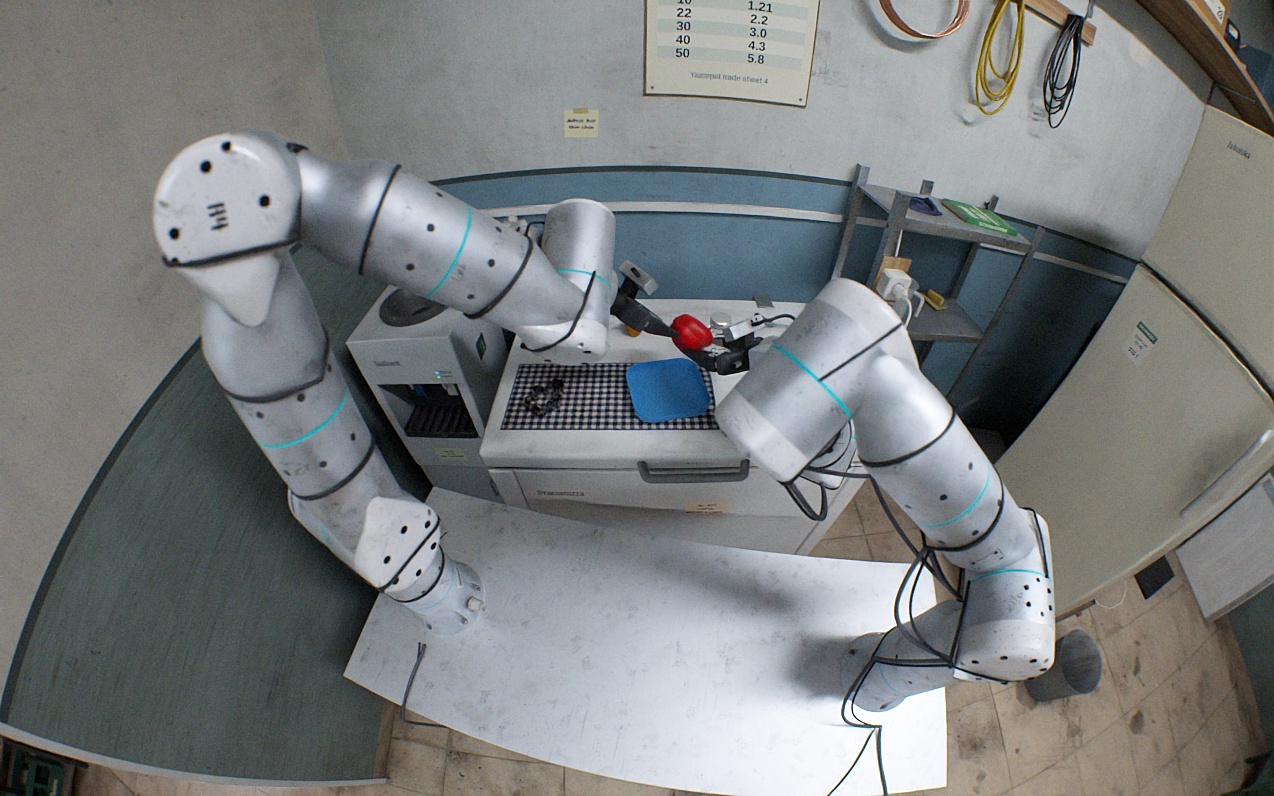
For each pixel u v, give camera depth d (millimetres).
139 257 371
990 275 1251
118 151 273
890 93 857
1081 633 940
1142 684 819
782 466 341
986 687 1060
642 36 797
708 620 707
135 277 370
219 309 193
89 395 293
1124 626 1052
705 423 904
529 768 985
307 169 247
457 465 1297
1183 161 700
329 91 784
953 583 1390
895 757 491
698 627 698
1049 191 975
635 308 707
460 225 341
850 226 1130
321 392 285
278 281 222
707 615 714
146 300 400
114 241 313
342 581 955
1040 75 708
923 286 1308
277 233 192
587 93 900
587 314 482
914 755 487
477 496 1446
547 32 778
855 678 582
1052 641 276
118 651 260
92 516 279
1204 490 408
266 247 187
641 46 816
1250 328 302
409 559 417
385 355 951
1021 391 1722
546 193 1097
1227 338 368
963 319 1206
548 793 930
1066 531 867
